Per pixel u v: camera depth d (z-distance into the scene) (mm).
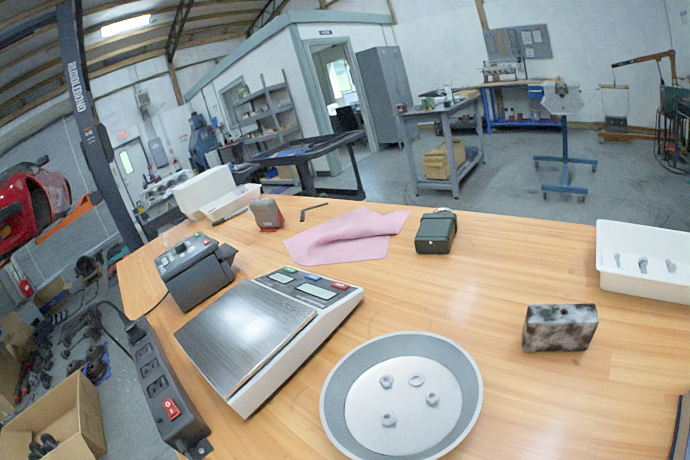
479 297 341
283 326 312
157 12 4448
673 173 1731
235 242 712
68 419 1039
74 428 975
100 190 2537
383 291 409
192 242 533
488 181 2871
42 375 1309
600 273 258
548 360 223
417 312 353
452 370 247
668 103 1697
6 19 1374
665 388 117
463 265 408
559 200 2126
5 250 910
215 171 1007
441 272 409
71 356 1736
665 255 234
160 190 1985
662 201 1498
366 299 403
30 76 2883
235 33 7592
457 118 5220
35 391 1241
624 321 209
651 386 130
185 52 6661
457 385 232
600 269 245
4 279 3145
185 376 328
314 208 775
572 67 3322
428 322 332
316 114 4033
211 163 6014
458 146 2943
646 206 1556
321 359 323
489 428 189
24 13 1635
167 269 447
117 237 5478
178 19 5342
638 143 2637
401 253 483
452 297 357
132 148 6072
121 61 5233
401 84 4724
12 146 3307
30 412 835
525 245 398
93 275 3634
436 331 316
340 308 356
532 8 3232
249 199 983
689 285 151
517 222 459
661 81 2000
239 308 361
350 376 270
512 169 2984
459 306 339
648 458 78
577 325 201
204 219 983
